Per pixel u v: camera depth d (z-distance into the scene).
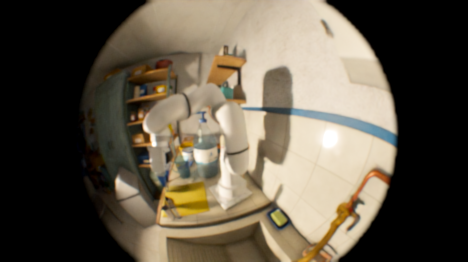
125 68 0.621
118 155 0.626
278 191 0.391
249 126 0.625
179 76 1.147
